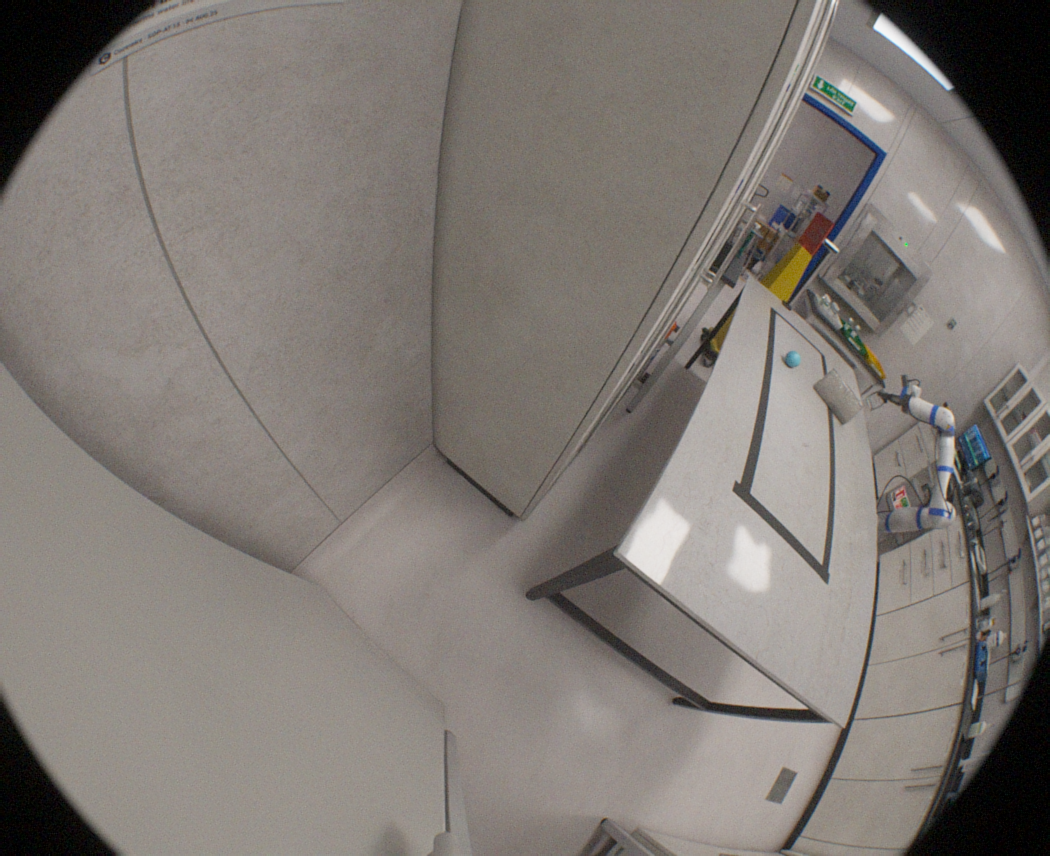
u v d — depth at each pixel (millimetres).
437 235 564
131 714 64
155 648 134
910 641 741
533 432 792
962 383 961
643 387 1484
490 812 675
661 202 308
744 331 954
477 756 793
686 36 131
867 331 1582
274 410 526
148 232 168
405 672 866
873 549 588
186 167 157
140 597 157
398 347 728
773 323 1087
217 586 328
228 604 321
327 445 730
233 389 419
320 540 967
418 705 646
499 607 1082
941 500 442
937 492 466
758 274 3657
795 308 1941
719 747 851
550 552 1217
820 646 428
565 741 857
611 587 1182
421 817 211
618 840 534
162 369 285
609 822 642
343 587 1010
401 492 1224
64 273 90
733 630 437
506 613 1075
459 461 1202
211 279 284
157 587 194
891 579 1171
